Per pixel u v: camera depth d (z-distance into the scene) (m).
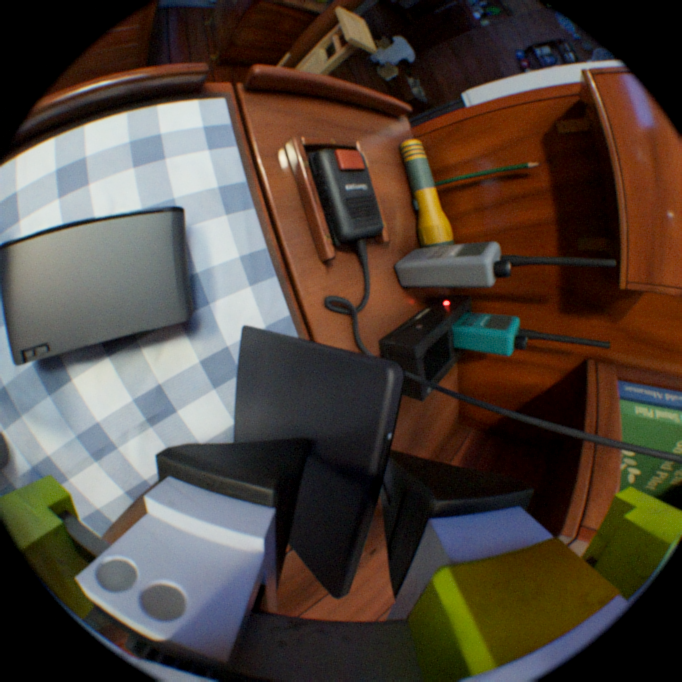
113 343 0.114
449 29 0.915
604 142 0.091
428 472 0.055
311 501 0.084
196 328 0.153
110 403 0.113
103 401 0.109
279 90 0.151
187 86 0.097
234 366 0.176
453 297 0.348
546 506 0.211
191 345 0.152
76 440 0.092
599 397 0.189
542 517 0.200
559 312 0.267
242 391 0.160
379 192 0.259
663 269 0.092
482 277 0.211
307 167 0.178
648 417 0.140
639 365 0.181
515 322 0.266
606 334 0.217
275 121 0.163
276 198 0.182
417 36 1.135
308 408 0.090
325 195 0.191
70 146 0.059
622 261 0.127
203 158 0.131
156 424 0.137
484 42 0.846
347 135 0.216
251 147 0.160
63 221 0.075
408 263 0.270
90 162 0.075
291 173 0.186
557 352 0.290
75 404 0.094
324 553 0.074
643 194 0.082
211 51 0.541
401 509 0.052
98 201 0.089
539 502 0.277
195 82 0.097
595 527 0.087
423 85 1.511
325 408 0.082
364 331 0.269
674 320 0.122
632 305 0.173
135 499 0.120
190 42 0.447
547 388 0.322
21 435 0.058
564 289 0.248
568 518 0.107
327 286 0.229
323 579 0.073
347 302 0.229
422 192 0.276
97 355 0.106
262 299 0.185
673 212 0.063
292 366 0.103
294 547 0.092
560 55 0.521
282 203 0.186
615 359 0.213
